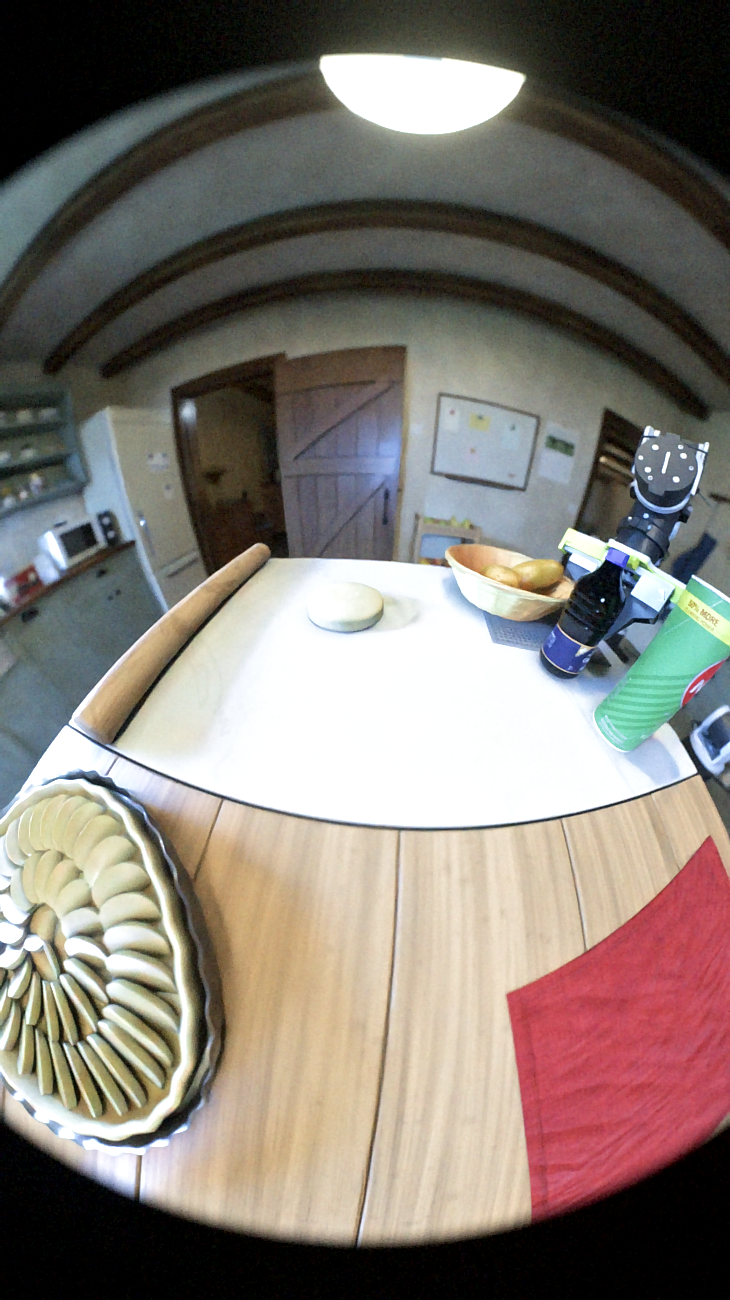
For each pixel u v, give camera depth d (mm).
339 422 1144
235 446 2606
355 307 653
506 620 342
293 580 434
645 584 154
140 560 1282
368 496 1432
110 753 147
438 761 175
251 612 341
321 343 839
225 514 2283
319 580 434
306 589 403
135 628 1327
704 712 616
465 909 92
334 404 1075
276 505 3837
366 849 125
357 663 261
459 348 797
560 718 202
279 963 66
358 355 840
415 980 61
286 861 115
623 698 158
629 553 161
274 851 119
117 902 53
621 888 74
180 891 74
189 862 102
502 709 214
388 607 359
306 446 1269
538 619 353
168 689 216
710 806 84
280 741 184
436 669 257
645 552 149
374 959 72
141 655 197
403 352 792
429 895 101
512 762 170
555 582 365
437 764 173
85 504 944
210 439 2095
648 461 98
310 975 63
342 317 707
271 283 410
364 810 145
